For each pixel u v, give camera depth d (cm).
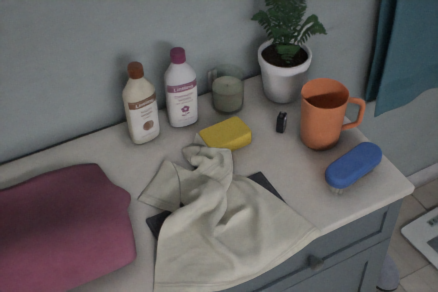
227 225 125.8
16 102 130.3
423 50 174.5
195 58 147.2
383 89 177.0
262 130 146.4
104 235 114.0
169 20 136.1
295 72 143.6
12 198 128.6
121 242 114.9
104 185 126.1
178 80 135.9
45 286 110.5
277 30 135.1
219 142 138.4
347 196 133.9
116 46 133.6
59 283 111.4
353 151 134.8
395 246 231.0
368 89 184.2
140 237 125.5
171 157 140.0
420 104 212.2
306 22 137.0
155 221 127.6
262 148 142.5
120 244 114.8
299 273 138.4
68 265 111.0
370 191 134.9
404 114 211.3
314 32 139.6
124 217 117.9
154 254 122.9
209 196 126.6
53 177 132.4
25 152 140.2
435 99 215.0
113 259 114.2
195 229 126.0
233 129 141.2
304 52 148.4
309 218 129.7
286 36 138.8
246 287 131.8
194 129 146.0
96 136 143.7
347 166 131.9
